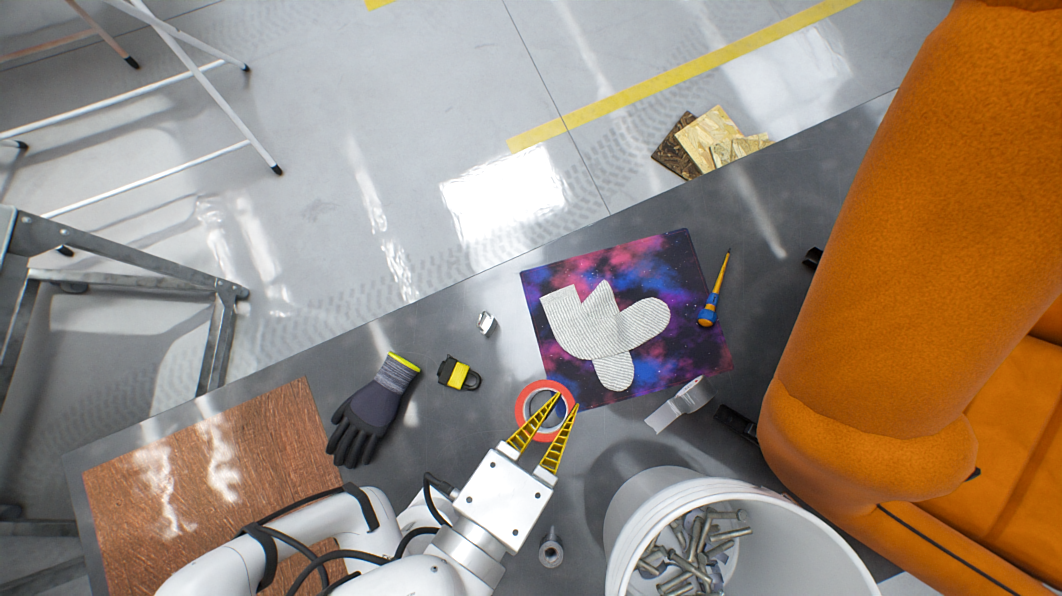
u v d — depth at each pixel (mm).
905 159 189
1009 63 158
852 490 505
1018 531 684
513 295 954
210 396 935
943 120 176
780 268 949
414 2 1976
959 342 207
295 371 939
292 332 1743
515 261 967
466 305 953
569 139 1849
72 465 919
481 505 447
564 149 1842
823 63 1875
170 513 897
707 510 853
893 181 195
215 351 1623
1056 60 152
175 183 1860
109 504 904
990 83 163
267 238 1811
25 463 1687
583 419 908
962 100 170
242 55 1952
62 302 1786
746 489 562
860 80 1857
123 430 928
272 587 869
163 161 1878
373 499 636
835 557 554
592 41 1922
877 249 210
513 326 943
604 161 1828
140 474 912
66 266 1811
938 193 184
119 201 1852
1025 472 705
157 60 1956
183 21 1985
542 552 820
